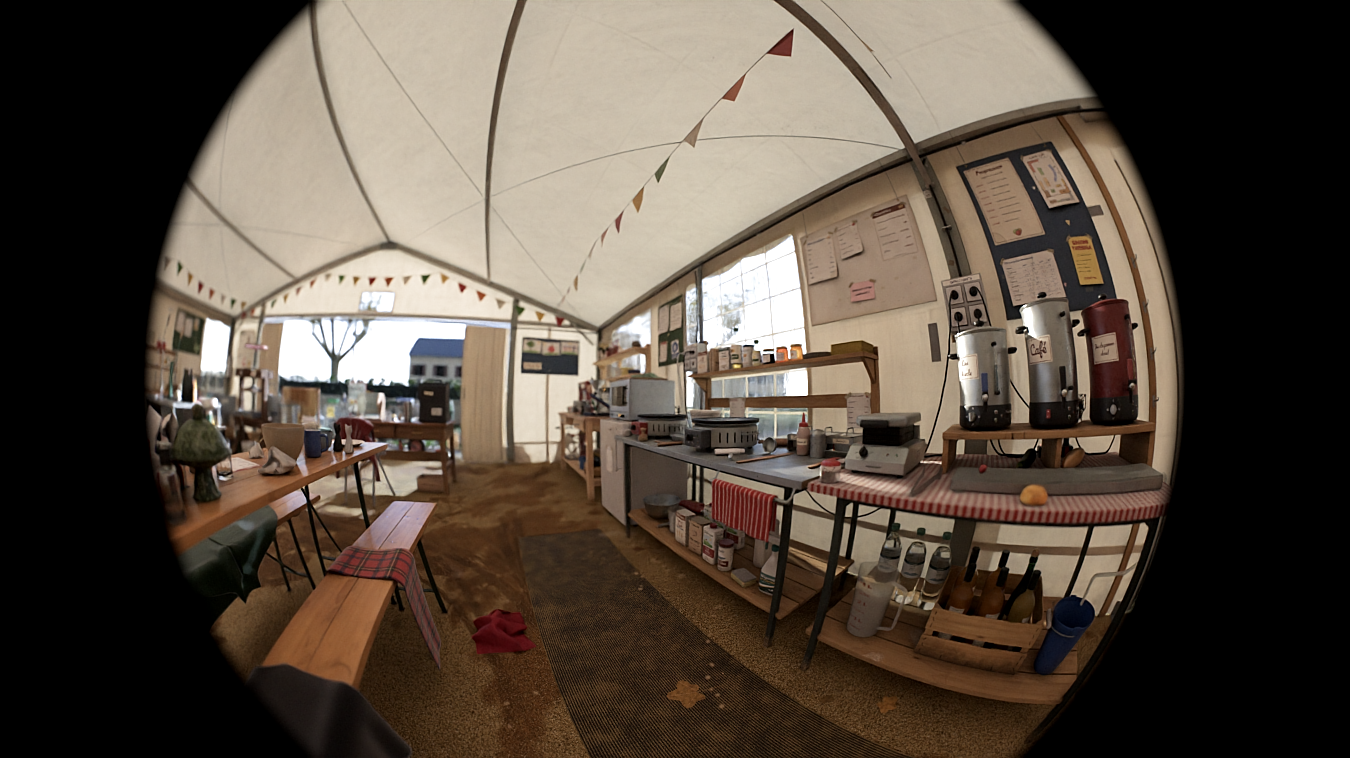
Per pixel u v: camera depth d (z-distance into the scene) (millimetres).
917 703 312
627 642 931
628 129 1431
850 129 1011
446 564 1274
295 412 1867
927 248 999
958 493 462
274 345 2036
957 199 790
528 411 4560
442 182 2020
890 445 750
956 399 919
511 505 2487
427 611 626
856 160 1180
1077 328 352
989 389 532
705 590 1335
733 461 1168
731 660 805
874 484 678
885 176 1116
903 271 1123
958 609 400
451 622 818
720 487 1048
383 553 593
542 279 3837
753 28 655
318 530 973
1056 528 354
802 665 687
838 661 671
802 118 1072
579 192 2086
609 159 1702
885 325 1256
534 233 2774
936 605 456
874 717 348
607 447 2488
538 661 743
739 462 1118
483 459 4107
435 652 533
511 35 699
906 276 1112
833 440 1140
